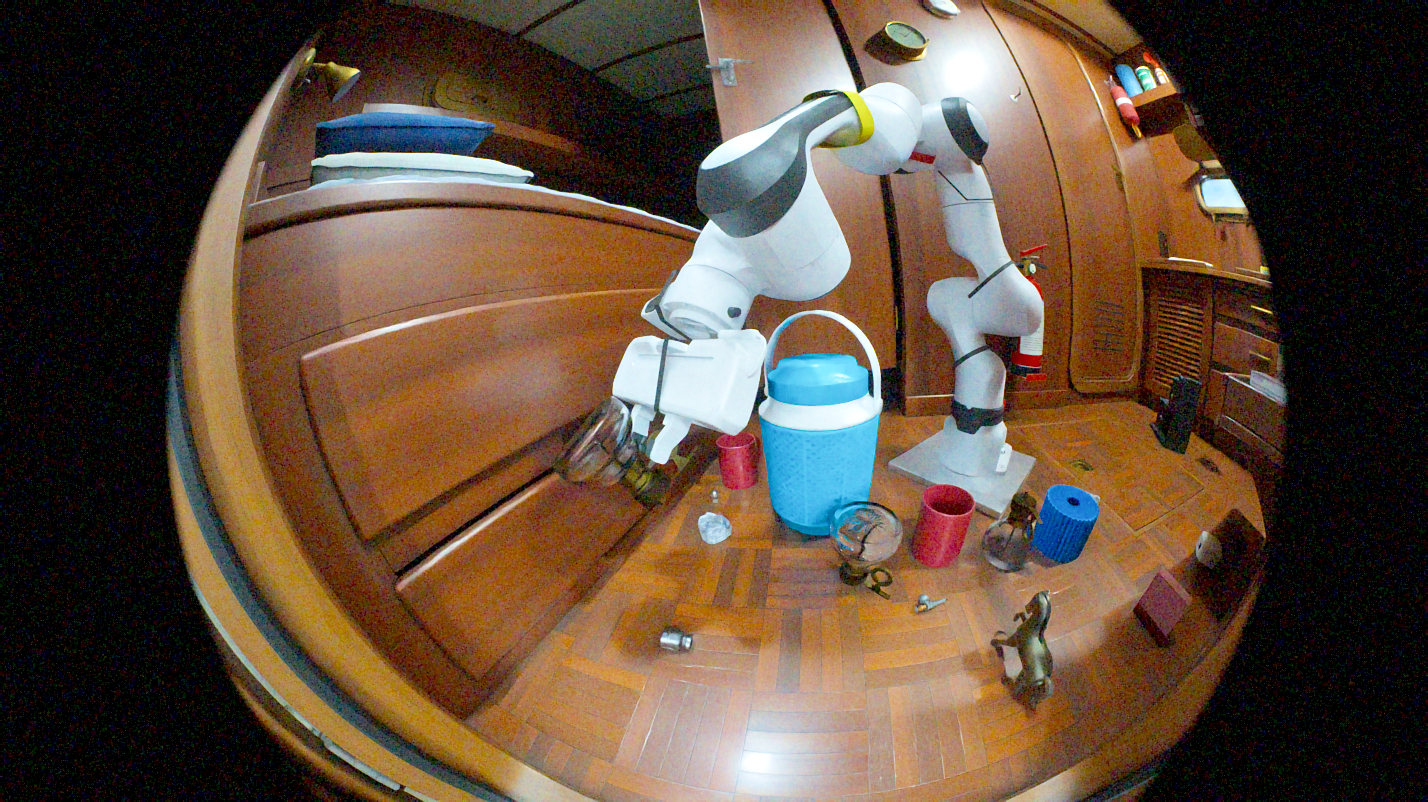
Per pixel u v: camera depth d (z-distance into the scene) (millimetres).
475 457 256
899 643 276
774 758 180
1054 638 181
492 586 255
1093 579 211
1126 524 242
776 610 364
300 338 86
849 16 432
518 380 306
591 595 408
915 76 498
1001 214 614
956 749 131
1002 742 111
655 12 621
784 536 503
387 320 170
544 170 933
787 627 336
